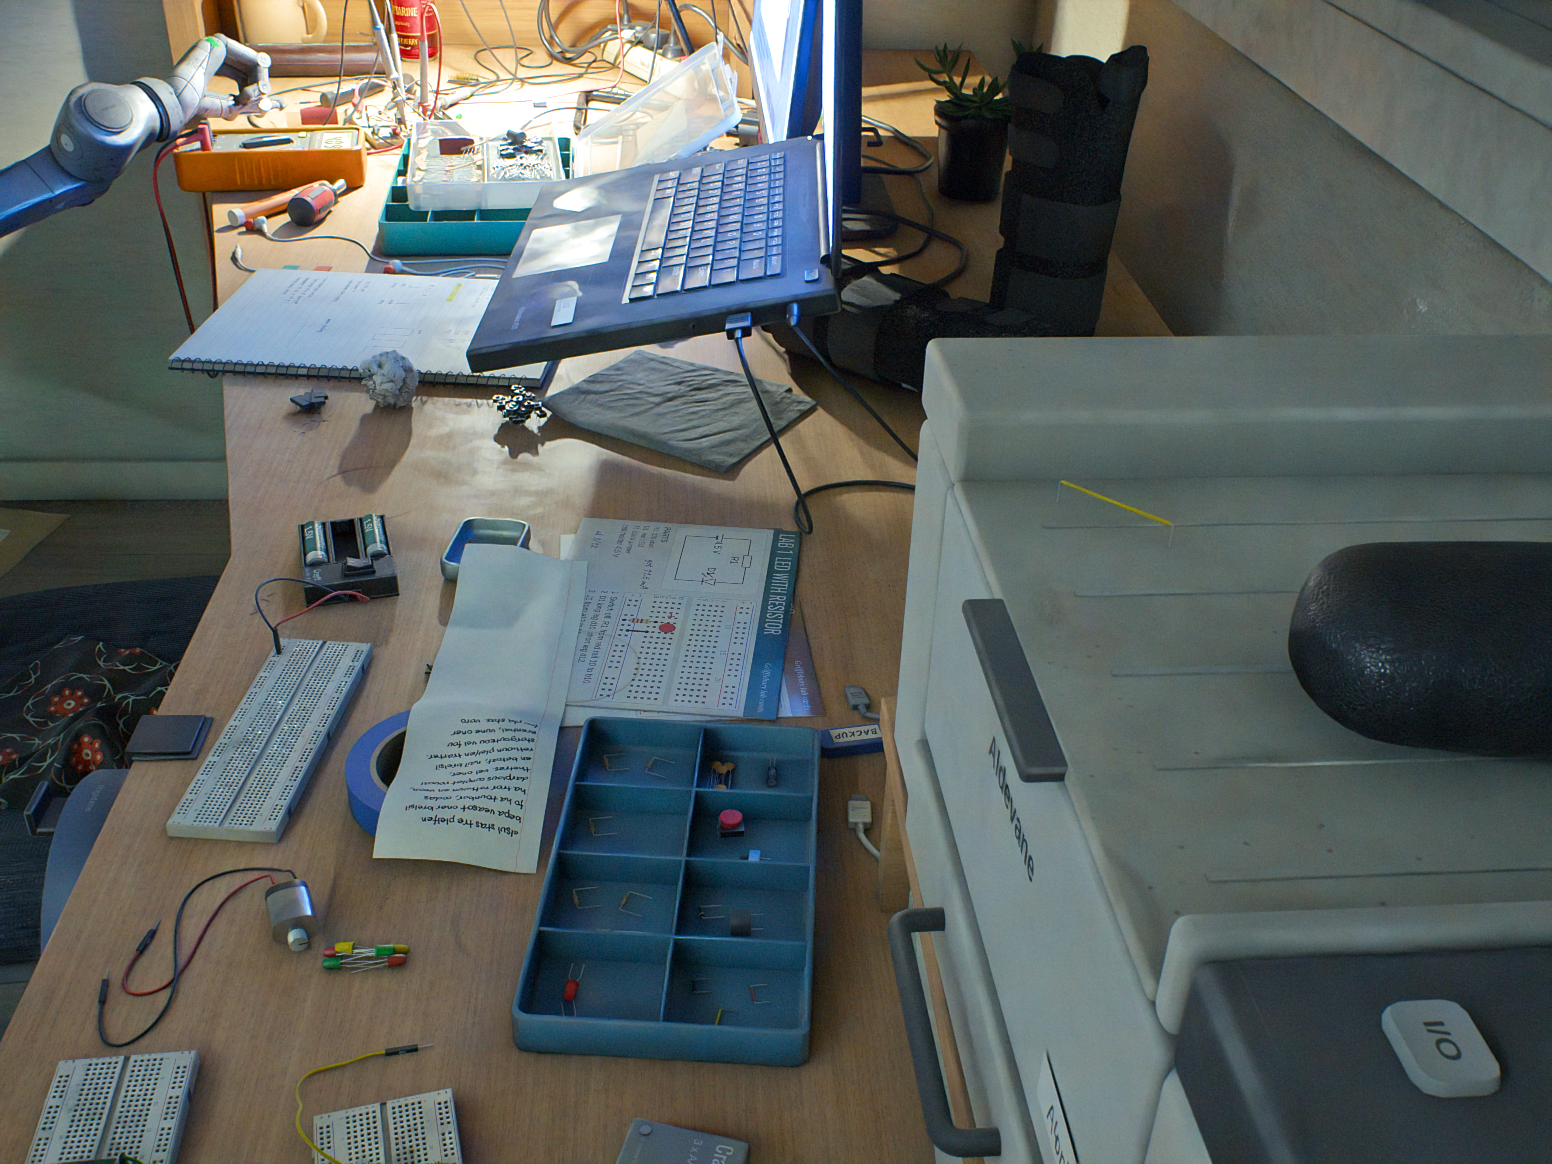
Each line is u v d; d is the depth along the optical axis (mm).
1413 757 385
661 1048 643
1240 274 1430
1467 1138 260
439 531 1019
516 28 2185
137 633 1360
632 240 1122
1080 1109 372
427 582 965
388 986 679
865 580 981
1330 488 509
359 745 791
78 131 1536
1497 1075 267
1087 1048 365
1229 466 513
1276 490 507
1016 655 420
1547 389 526
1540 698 362
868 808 781
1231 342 553
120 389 2459
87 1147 593
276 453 1108
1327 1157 255
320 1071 638
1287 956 300
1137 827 361
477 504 1052
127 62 2198
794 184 1165
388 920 713
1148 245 1708
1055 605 442
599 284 1054
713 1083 638
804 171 1188
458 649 901
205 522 2493
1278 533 482
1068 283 1273
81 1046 646
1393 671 365
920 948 668
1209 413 504
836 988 685
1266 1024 280
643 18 2187
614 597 951
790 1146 613
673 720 813
